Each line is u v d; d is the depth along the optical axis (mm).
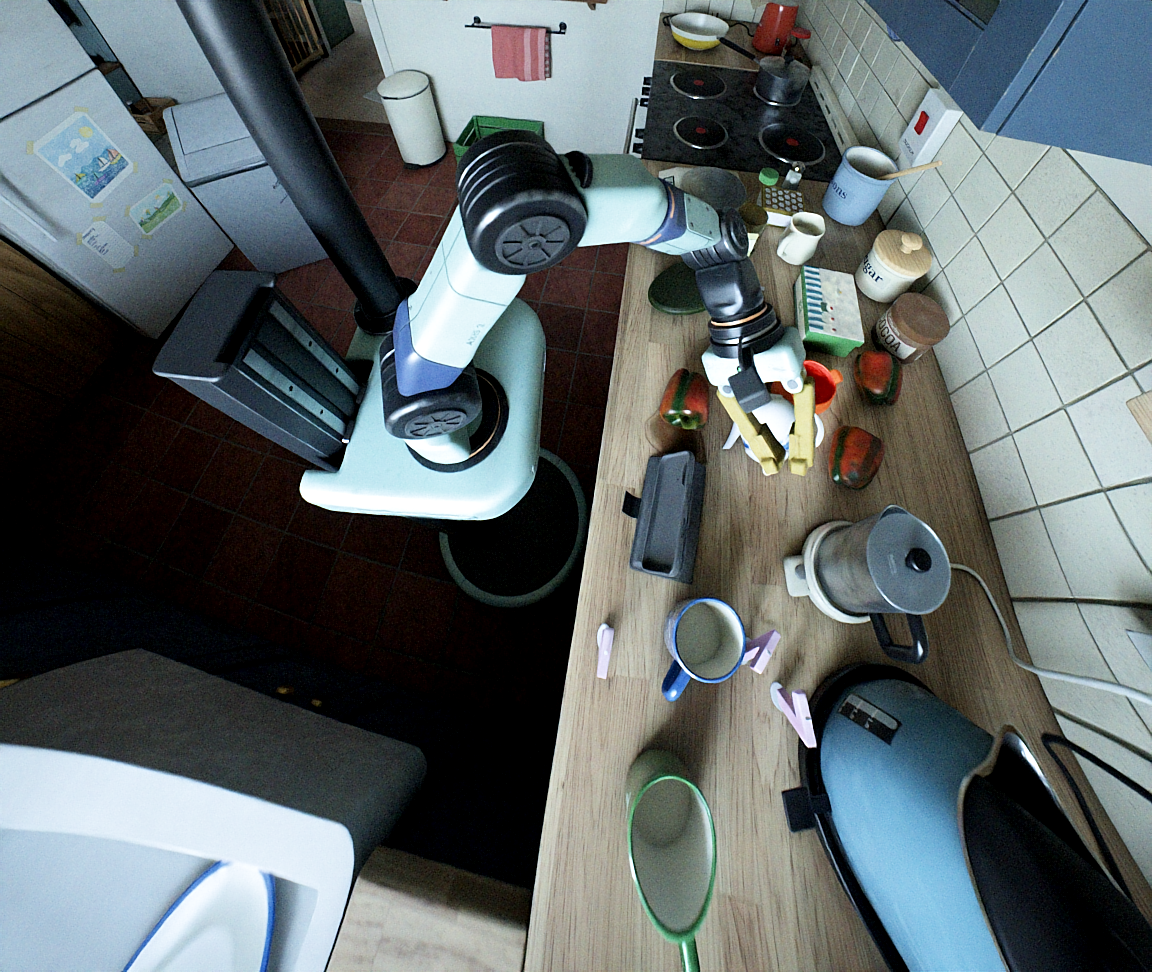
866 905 304
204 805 338
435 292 282
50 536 1066
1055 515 433
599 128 2403
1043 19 285
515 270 259
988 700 395
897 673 407
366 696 740
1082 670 368
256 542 1139
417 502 388
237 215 1589
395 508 389
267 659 774
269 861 320
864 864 289
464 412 351
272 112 304
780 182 1073
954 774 267
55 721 389
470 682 957
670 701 372
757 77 1374
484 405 458
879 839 278
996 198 635
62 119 1133
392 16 2080
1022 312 554
